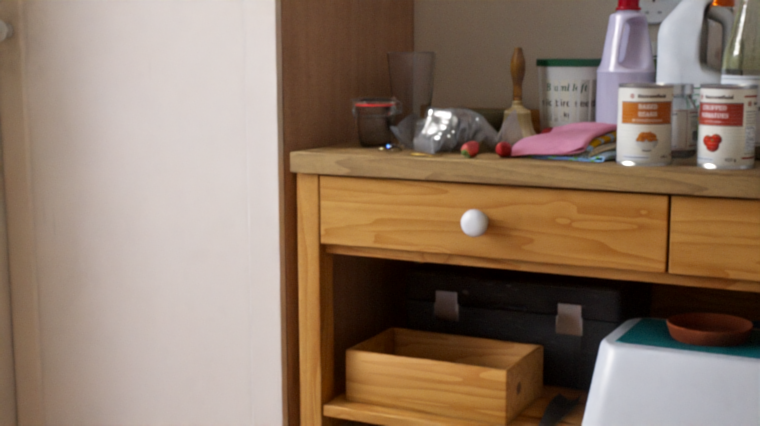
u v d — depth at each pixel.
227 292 1.915
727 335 1.643
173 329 1.979
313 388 1.855
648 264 1.573
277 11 1.794
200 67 1.875
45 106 2.039
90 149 2.006
